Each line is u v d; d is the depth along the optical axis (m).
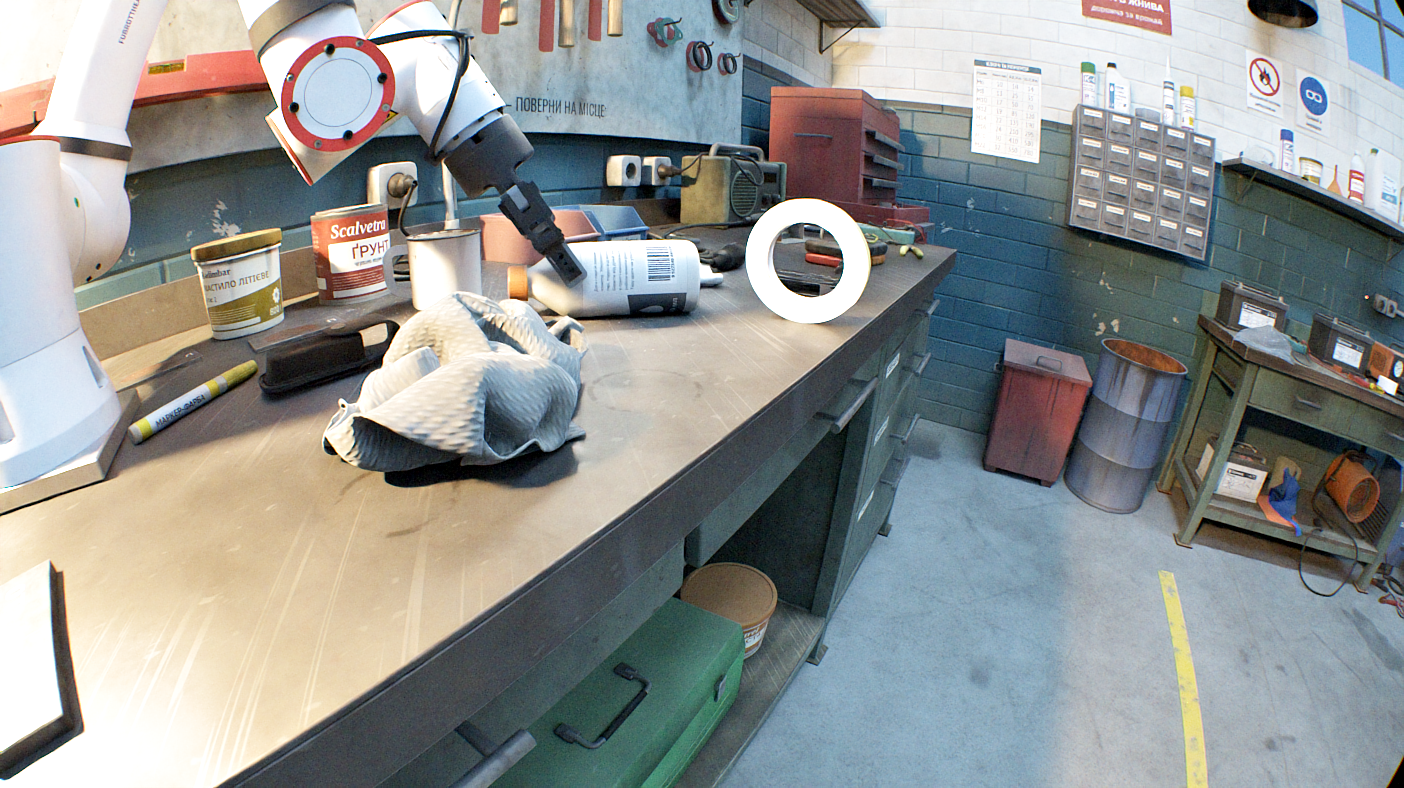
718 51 1.333
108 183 0.251
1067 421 1.720
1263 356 1.042
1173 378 1.403
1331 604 0.849
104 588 0.131
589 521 0.228
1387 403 0.693
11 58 0.163
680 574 0.416
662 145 1.298
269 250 0.479
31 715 0.058
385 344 0.414
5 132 0.187
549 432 0.280
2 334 0.136
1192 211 1.307
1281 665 0.756
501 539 0.212
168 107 0.384
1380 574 0.820
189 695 0.106
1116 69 1.436
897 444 1.344
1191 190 1.285
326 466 0.251
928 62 1.895
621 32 0.923
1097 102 1.542
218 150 0.466
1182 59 1.233
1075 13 1.442
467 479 0.253
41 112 0.221
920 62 1.915
